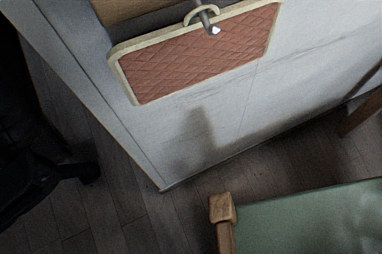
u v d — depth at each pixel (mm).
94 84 464
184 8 414
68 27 350
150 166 940
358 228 1006
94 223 1271
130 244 1267
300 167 1465
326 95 1246
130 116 606
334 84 1153
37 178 792
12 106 584
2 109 572
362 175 1497
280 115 1171
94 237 1256
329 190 1030
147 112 626
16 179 700
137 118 628
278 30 589
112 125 597
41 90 1398
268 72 747
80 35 369
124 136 666
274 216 980
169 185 1299
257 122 1100
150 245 1276
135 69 363
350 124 1413
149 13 391
